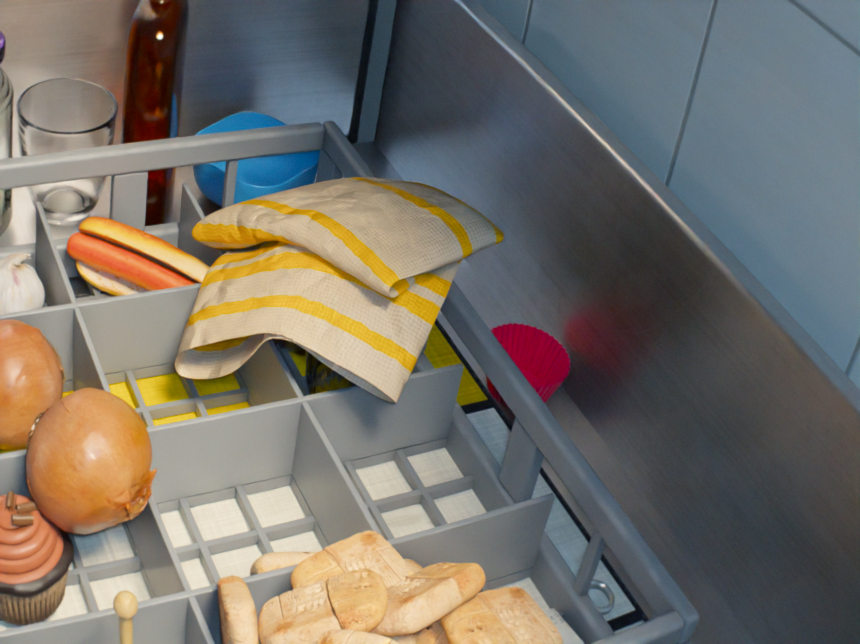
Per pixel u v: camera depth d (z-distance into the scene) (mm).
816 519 691
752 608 750
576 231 894
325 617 567
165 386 856
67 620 598
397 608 578
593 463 869
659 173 855
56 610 684
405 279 761
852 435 660
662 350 817
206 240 849
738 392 749
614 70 888
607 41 891
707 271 767
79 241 892
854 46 672
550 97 905
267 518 775
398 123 1126
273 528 755
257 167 1092
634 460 857
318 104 1132
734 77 772
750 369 737
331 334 745
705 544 791
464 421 836
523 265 964
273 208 816
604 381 881
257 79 1087
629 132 880
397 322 758
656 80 845
